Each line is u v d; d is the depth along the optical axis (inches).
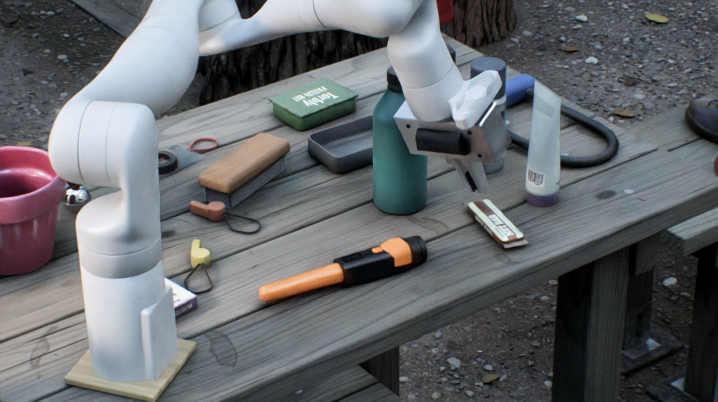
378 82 101.63
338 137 94.58
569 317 91.52
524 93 98.54
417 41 78.03
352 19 77.12
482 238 85.66
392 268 82.25
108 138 68.63
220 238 86.00
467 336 131.82
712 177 90.88
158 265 72.86
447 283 82.02
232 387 74.83
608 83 170.58
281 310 80.13
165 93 75.56
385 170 86.52
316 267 83.45
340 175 91.62
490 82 79.56
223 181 87.60
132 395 74.08
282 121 97.30
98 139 68.69
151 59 75.07
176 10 79.58
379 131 85.65
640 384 126.23
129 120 68.83
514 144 93.94
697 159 119.51
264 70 164.86
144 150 69.23
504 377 126.80
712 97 127.94
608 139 93.85
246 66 165.09
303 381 76.83
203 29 83.60
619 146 94.11
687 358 123.22
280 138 91.61
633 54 176.24
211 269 83.42
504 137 81.36
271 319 79.48
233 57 164.84
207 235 86.28
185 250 85.02
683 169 91.69
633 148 93.88
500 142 81.13
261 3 161.78
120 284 71.94
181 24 78.55
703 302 119.65
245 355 76.95
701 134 122.15
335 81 101.82
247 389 74.85
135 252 71.43
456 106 79.18
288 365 76.23
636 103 166.48
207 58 172.24
